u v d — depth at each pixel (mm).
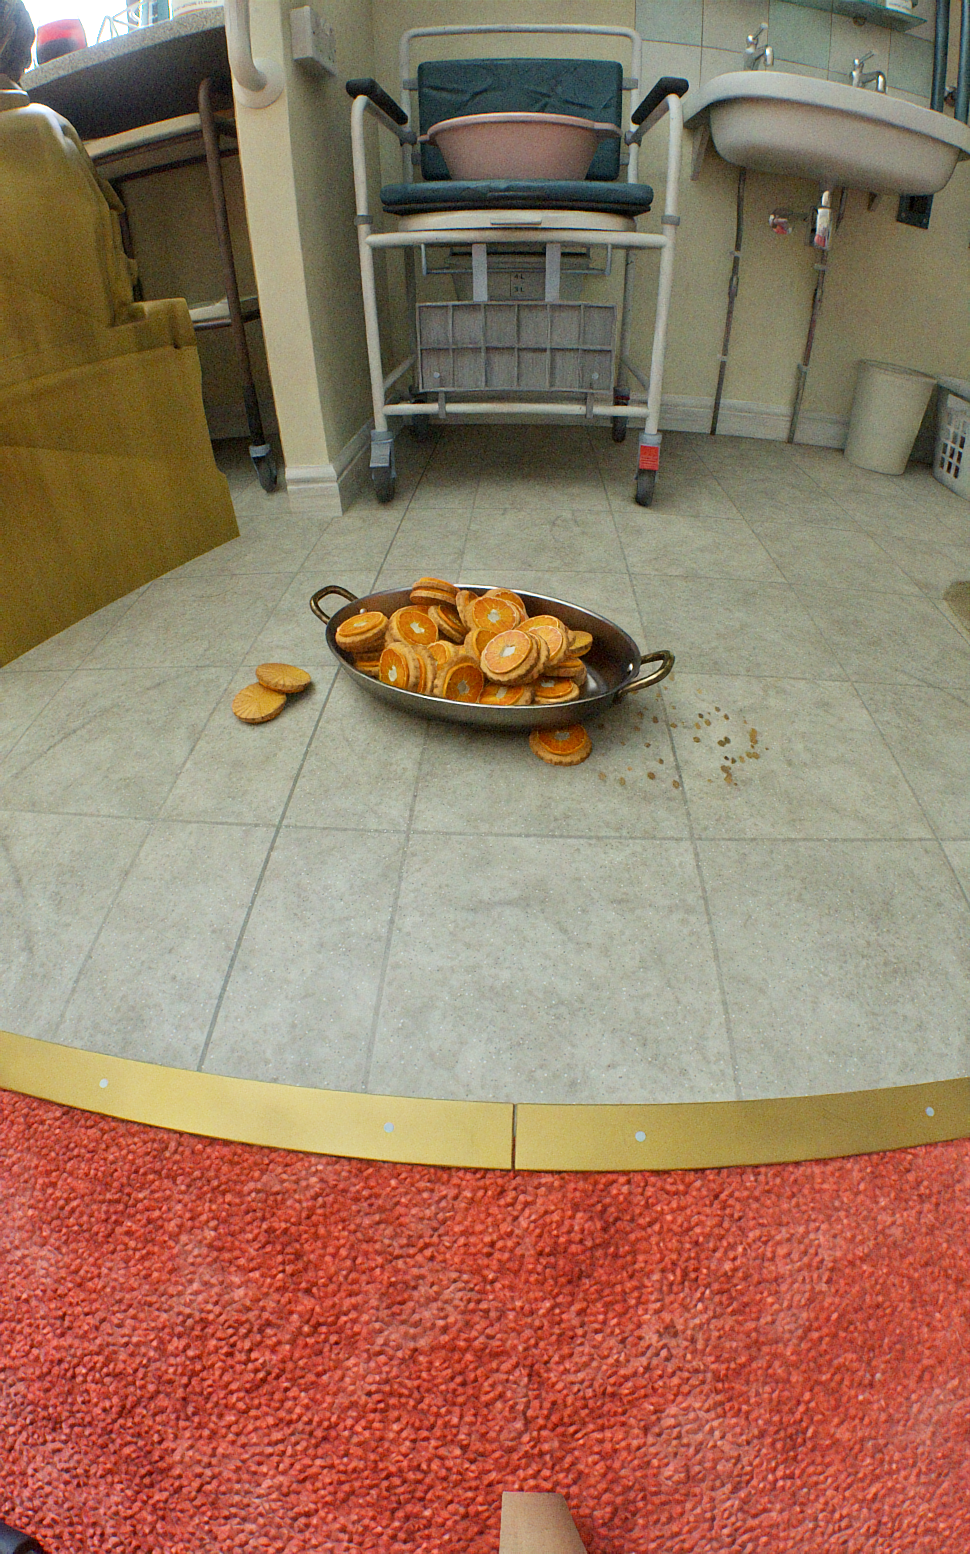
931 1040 387
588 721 650
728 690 688
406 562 925
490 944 464
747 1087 377
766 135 769
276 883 505
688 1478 212
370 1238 316
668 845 530
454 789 582
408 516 1062
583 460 1296
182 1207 321
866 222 1093
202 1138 355
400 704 617
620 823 549
